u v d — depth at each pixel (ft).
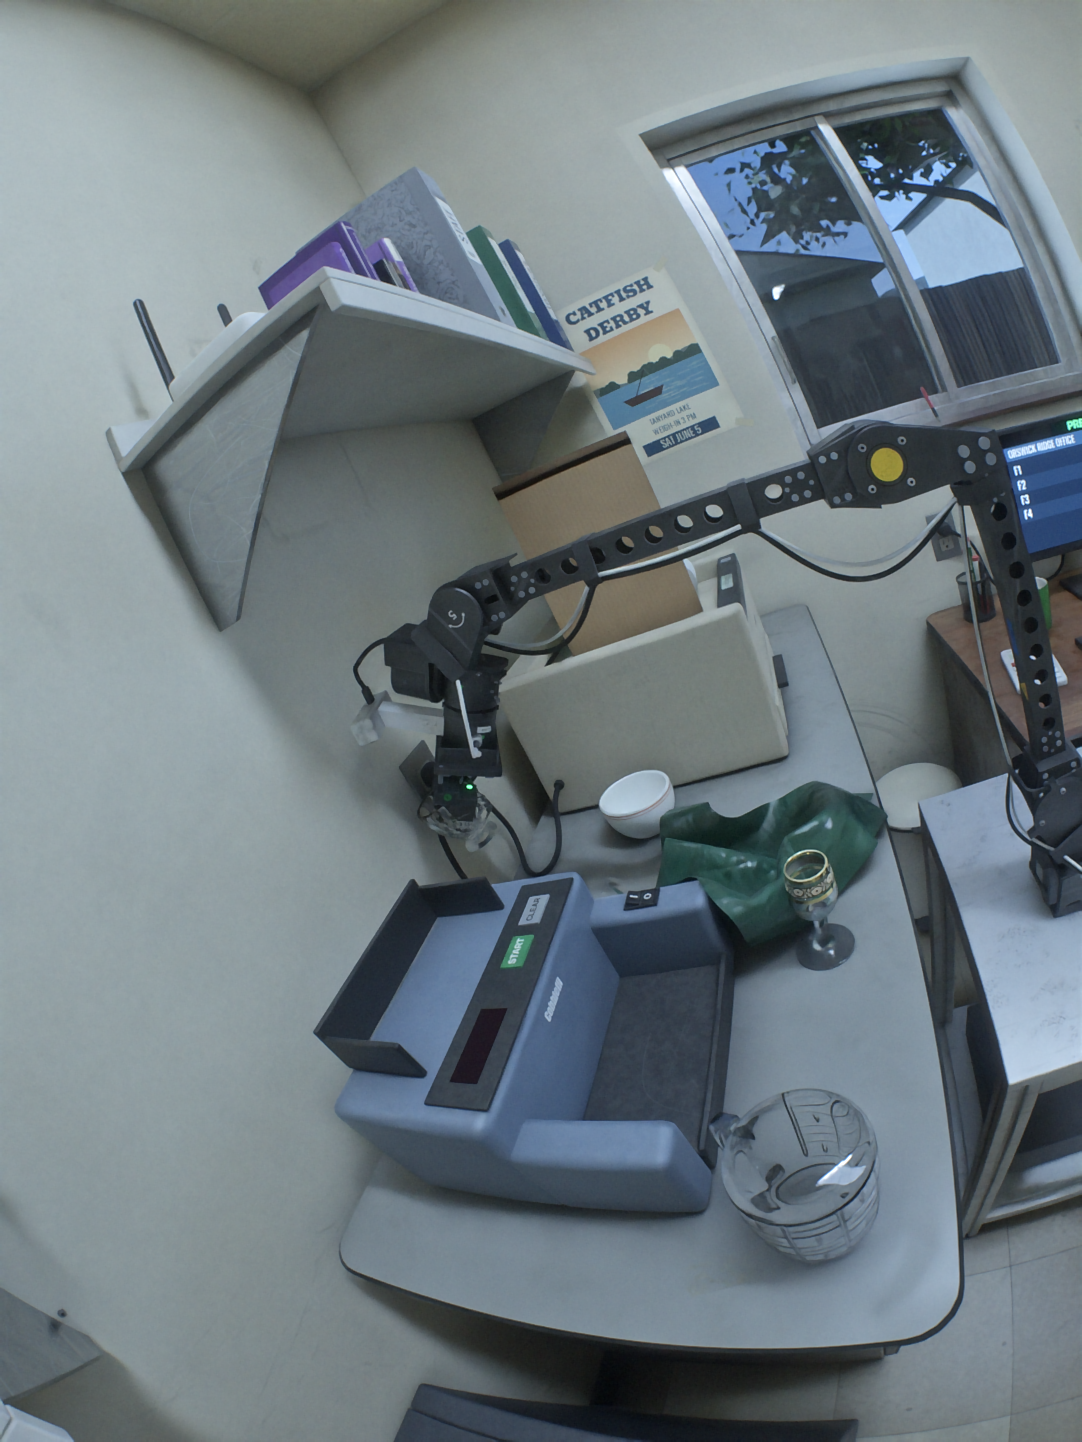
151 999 1.223
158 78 1.552
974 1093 2.504
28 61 0.776
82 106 1.156
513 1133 1.126
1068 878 1.520
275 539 2.135
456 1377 1.335
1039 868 1.753
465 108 3.048
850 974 1.518
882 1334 0.598
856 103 2.569
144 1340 0.665
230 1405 0.690
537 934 1.581
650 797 2.788
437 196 2.264
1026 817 2.082
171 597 1.645
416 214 2.267
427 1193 1.376
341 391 2.060
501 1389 1.448
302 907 1.804
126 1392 0.511
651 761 2.849
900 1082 1.134
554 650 1.980
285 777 1.911
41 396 1.233
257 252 2.290
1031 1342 1.145
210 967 1.424
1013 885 1.849
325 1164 1.456
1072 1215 1.673
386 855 2.244
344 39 2.531
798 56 2.263
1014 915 1.737
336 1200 1.418
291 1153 1.376
